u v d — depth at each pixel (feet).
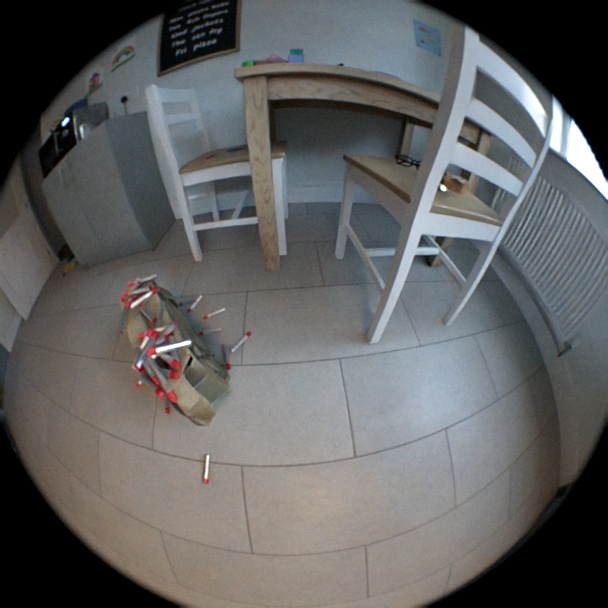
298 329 2.181
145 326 1.238
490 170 0.687
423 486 1.108
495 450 1.123
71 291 2.604
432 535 0.691
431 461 1.257
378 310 1.772
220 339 2.087
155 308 1.328
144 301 1.341
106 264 3.076
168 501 0.946
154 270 2.823
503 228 1.130
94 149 1.176
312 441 1.485
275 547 0.801
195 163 1.814
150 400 1.586
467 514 0.722
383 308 1.669
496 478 0.883
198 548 0.645
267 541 0.843
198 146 2.777
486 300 2.464
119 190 1.972
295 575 0.555
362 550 0.745
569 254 0.955
